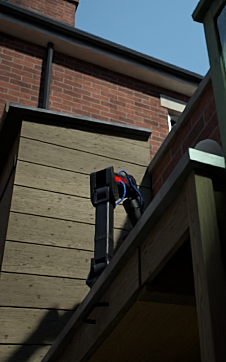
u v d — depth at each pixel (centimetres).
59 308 205.1
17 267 205.5
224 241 134.0
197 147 122.1
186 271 128.9
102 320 138.7
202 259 97.3
